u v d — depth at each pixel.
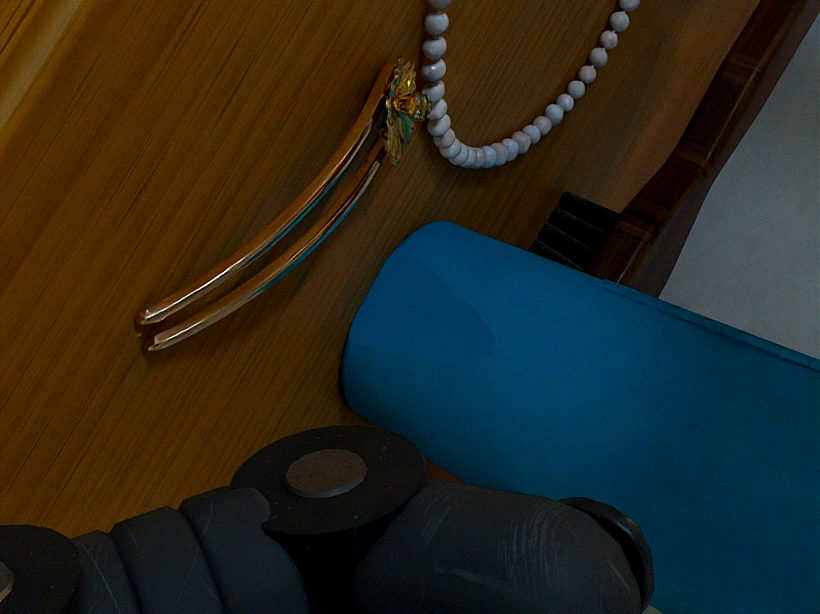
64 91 0.239
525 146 0.419
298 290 0.346
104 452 0.301
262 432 0.363
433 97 0.353
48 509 0.291
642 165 0.555
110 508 0.313
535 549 0.119
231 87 0.283
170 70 0.263
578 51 0.441
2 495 0.275
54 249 0.256
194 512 0.130
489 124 0.405
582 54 0.445
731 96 0.494
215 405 0.335
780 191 0.584
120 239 0.272
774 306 0.568
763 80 0.498
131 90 0.255
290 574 0.125
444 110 0.360
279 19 0.287
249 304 0.328
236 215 0.306
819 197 0.578
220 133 0.286
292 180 0.320
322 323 0.366
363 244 0.367
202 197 0.291
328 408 0.393
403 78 0.334
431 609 0.121
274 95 0.298
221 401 0.337
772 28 0.500
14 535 0.131
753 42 0.499
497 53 0.389
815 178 0.581
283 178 0.316
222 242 0.305
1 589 0.122
